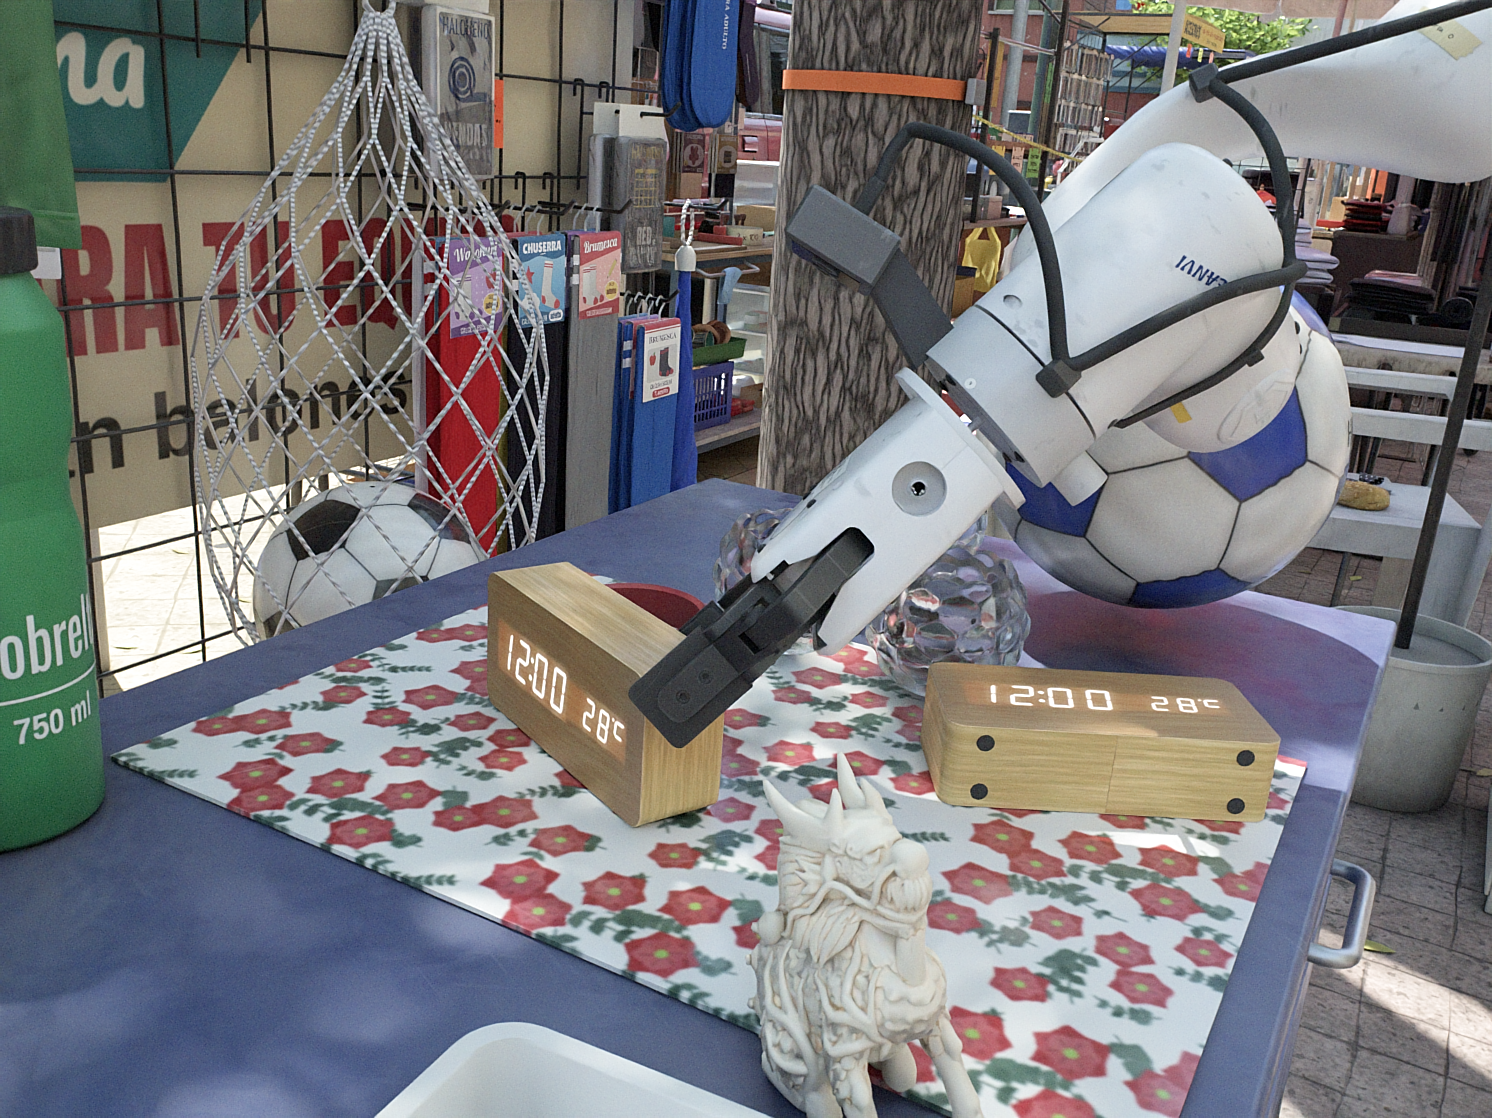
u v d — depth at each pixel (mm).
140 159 1036
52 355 479
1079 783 587
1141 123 591
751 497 1073
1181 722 596
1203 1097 424
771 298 2410
